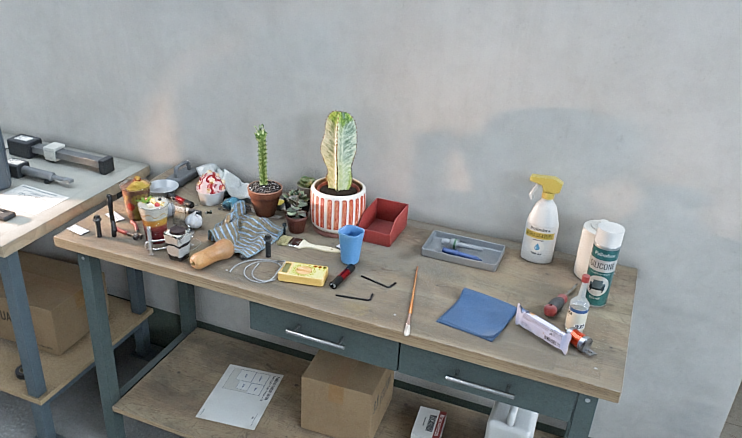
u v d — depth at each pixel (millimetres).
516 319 1793
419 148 2179
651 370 2195
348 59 2145
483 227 2210
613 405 2302
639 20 1788
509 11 1902
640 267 2066
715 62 1762
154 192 2350
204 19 2281
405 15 2018
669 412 2233
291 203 2137
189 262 2011
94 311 2255
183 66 2391
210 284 1944
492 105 2031
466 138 2105
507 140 2058
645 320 2131
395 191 2278
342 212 2114
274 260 2029
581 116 1946
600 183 2006
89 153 2712
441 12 1974
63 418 2664
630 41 1817
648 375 2206
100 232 2113
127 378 2875
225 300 2790
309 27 2149
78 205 2334
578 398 1683
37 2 2518
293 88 2262
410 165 2216
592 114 1933
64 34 2532
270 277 1956
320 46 2162
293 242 2116
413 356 1825
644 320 2132
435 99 2091
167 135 2546
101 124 2648
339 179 2126
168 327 2991
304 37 2170
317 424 2347
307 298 1871
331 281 1911
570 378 1622
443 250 2085
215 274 1960
